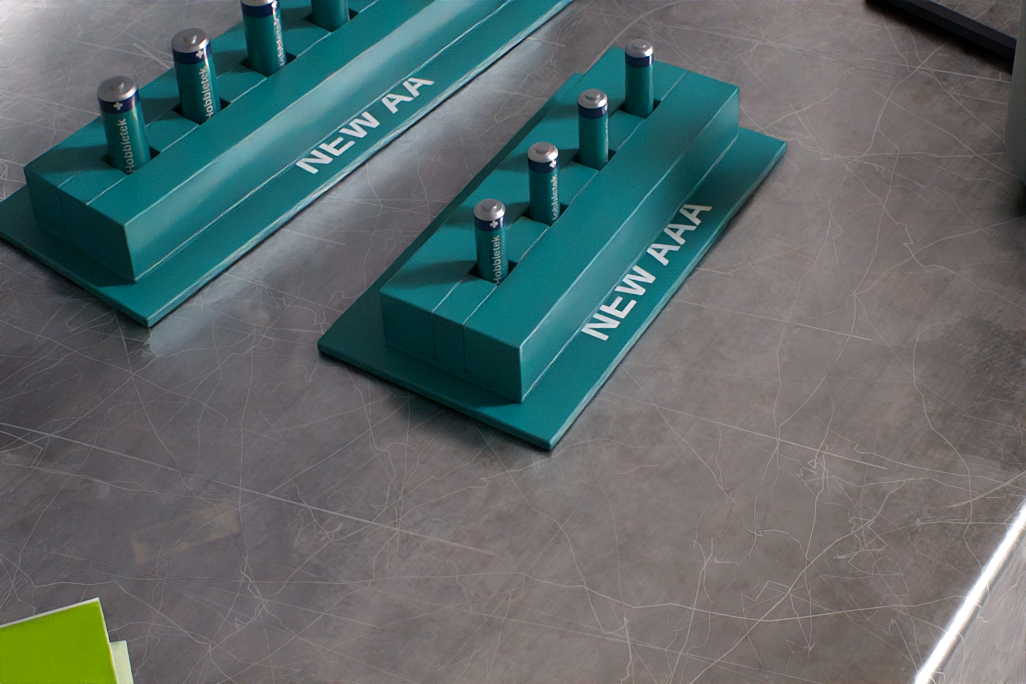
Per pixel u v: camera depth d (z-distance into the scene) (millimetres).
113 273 676
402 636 554
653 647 546
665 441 607
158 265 677
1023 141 672
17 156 739
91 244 678
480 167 719
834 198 694
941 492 585
